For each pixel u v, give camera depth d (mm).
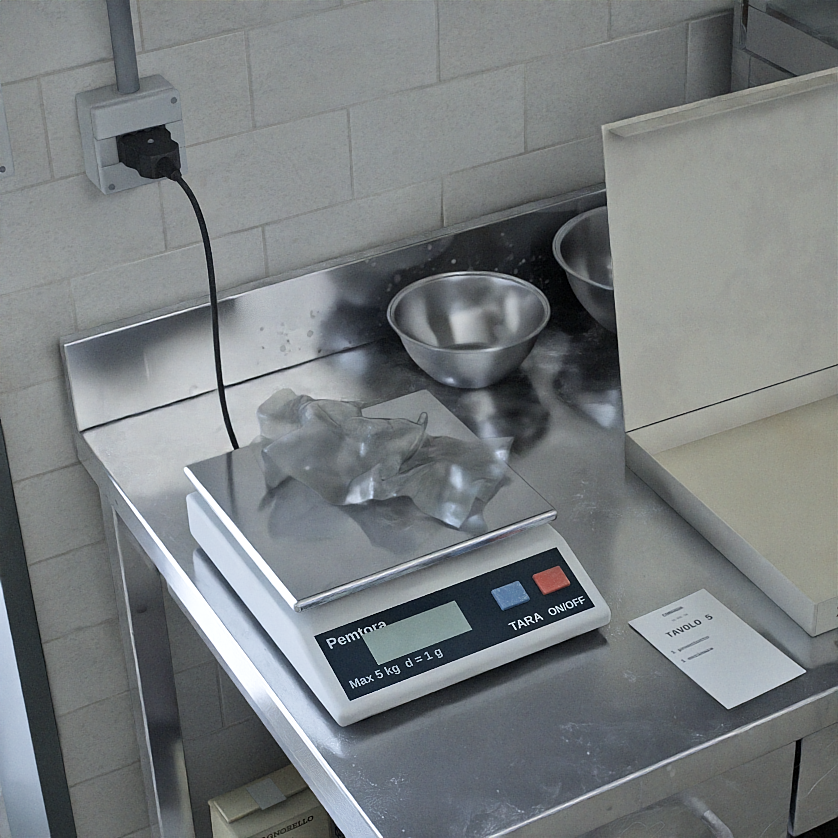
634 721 1493
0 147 1710
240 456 1683
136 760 2147
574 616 1563
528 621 1553
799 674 1530
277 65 1818
